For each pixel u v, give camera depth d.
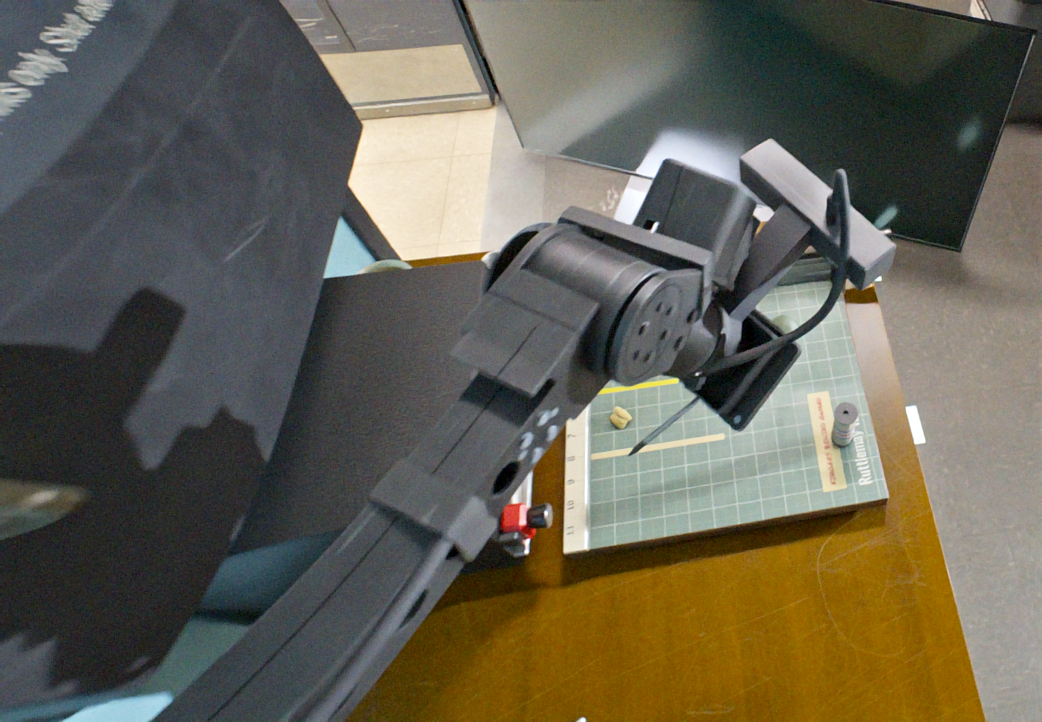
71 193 0.420
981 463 1.598
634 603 0.732
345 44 1.888
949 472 1.582
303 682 0.241
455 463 0.285
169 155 0.470
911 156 1.660
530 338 0.308
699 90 1.663
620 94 1.740
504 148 2.052
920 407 1.667
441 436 0.291
